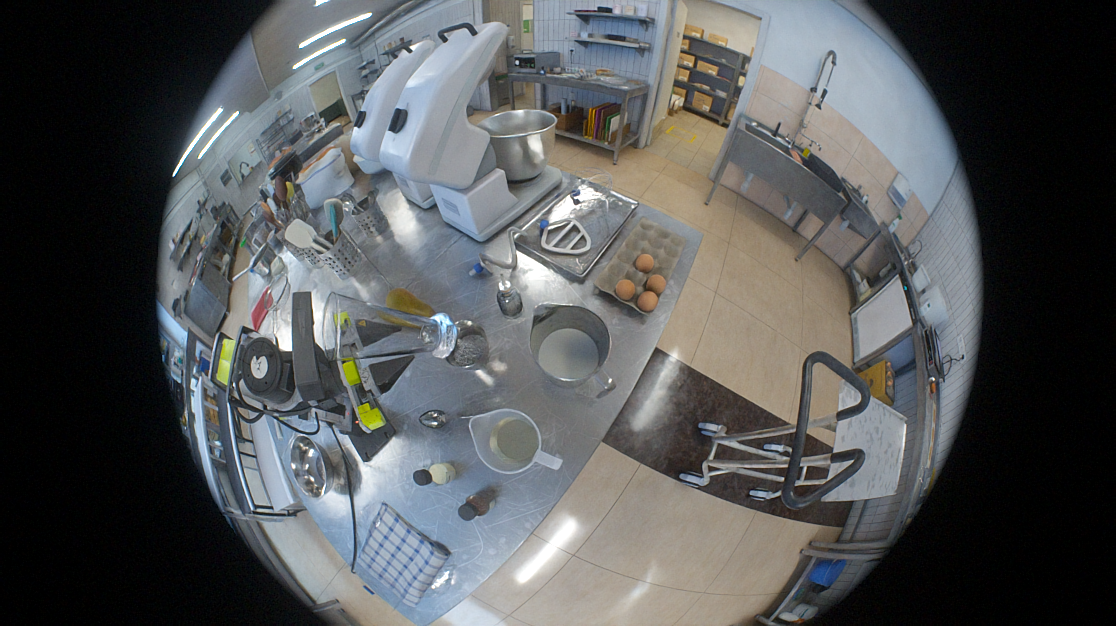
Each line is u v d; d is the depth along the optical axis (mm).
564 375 428
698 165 2662
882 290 1073
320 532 472
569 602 573
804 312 1557
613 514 903
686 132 3310
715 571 608
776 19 708
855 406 276
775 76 1198
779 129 1566
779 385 1243
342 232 531
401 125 345
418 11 2008
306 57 1517
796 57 891
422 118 336
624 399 463
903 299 749
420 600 155
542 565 724
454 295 578
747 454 1025
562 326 468
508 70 3411
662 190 2263
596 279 585
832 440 940
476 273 615
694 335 1452
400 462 357
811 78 939
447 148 420
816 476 821
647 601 548
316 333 485
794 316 1535
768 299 1616
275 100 1828
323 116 5546
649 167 2500
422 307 506
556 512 909
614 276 593
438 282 596
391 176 899
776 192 2050
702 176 2512
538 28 1996
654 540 801
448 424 417
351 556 173
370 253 647
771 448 959
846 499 192
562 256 647
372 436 368
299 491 222
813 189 1343
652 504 924
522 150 608
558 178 794
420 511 305
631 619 464
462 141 440
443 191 571
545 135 609
